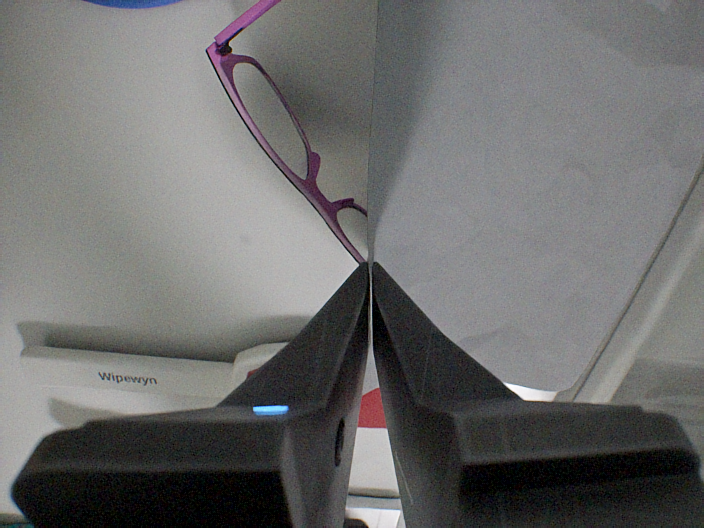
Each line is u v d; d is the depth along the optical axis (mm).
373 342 117
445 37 113
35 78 192
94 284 238
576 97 165
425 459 71
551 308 219
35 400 271
